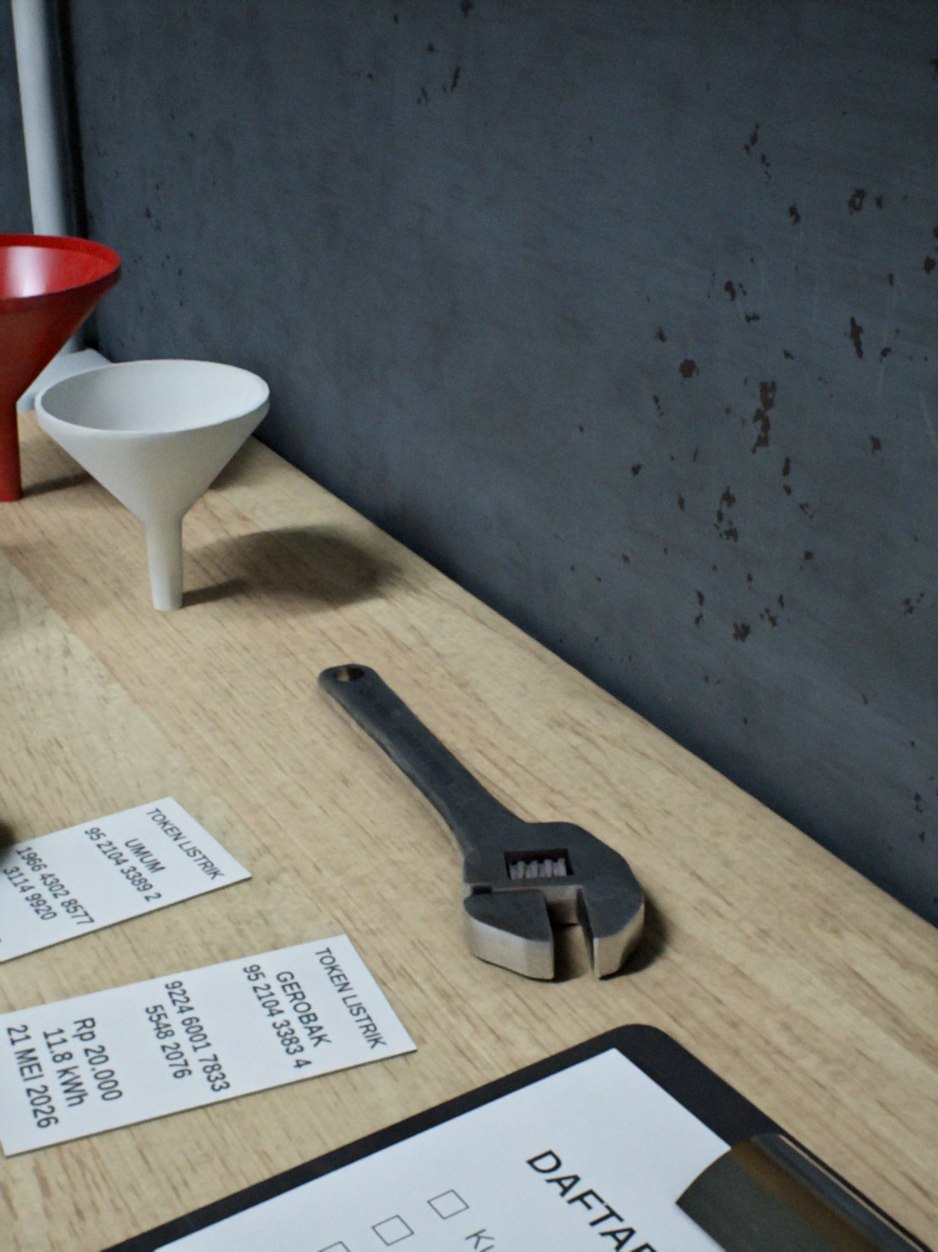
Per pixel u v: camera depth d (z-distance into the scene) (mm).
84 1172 465
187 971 539
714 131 584
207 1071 498
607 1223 443
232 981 535
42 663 721
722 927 561
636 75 614
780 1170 441
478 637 742
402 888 580
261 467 916
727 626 634
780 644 610
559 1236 439
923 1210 453
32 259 885
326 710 686
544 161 673
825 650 590
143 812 619
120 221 1083
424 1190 453
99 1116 482
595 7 626
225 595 779
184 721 679
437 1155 464
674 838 606
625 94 621
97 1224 449
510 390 729
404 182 770
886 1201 456
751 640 624
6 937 554
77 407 754
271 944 553
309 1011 522
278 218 888
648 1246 436
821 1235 424
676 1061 499
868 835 591
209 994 529
